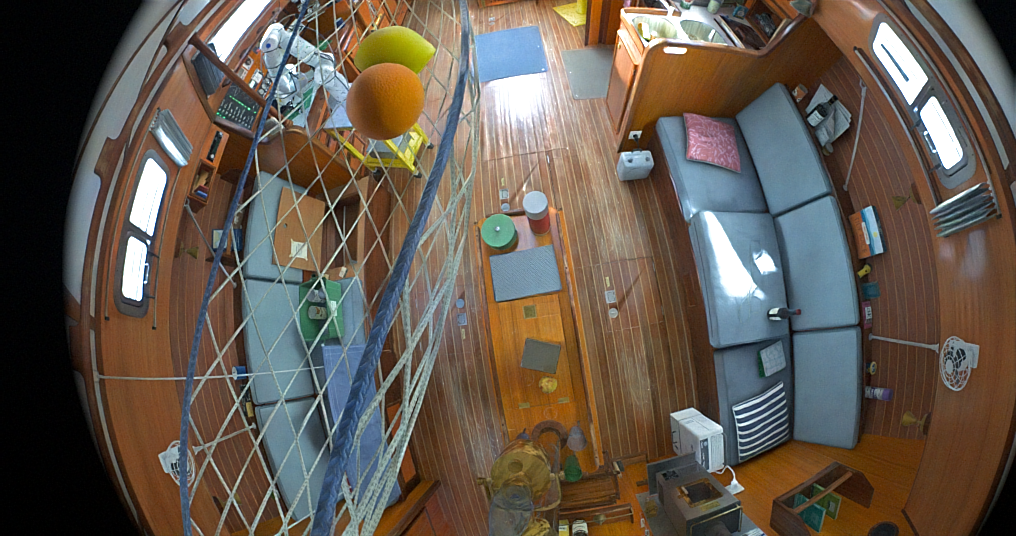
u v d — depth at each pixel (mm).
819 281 1173
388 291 73
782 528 597
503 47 2316
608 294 1880
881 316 937
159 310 373
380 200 1859
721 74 1250
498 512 1582
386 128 184
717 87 1363
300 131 1074
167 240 437
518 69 2243
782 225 1399
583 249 1921
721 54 1099
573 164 2041
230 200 1101
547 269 1159
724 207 1511
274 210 1283
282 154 1169
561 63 2254
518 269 1161
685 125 1577
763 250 1329
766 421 1196
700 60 1159
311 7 1108
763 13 1147
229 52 532
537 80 2213
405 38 175
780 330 1256
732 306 1282
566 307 1137
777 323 1258
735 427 1276
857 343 930
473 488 1621
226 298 1026
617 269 1893
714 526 711
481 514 1577
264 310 1123
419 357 1800
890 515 297
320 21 1343
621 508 1040
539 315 1133
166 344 387
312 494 970
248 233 1087
